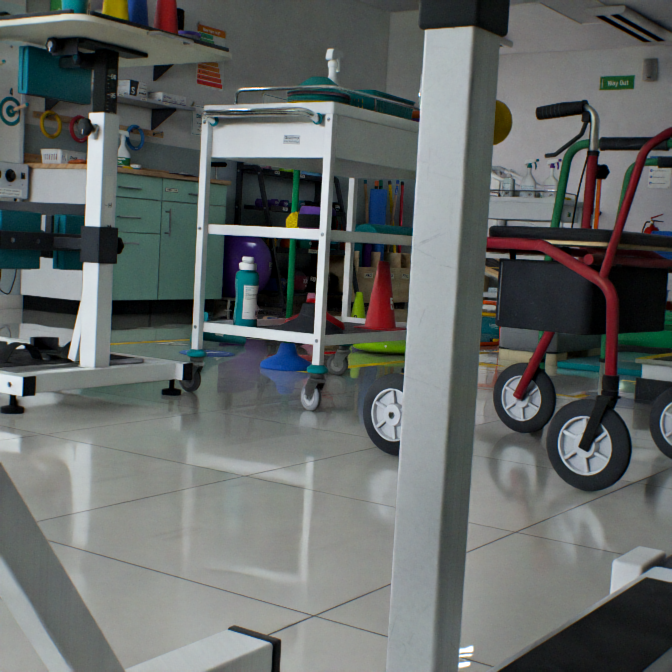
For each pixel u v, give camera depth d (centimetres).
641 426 326.6
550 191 717.5
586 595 159.5
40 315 618.2
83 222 331.5
